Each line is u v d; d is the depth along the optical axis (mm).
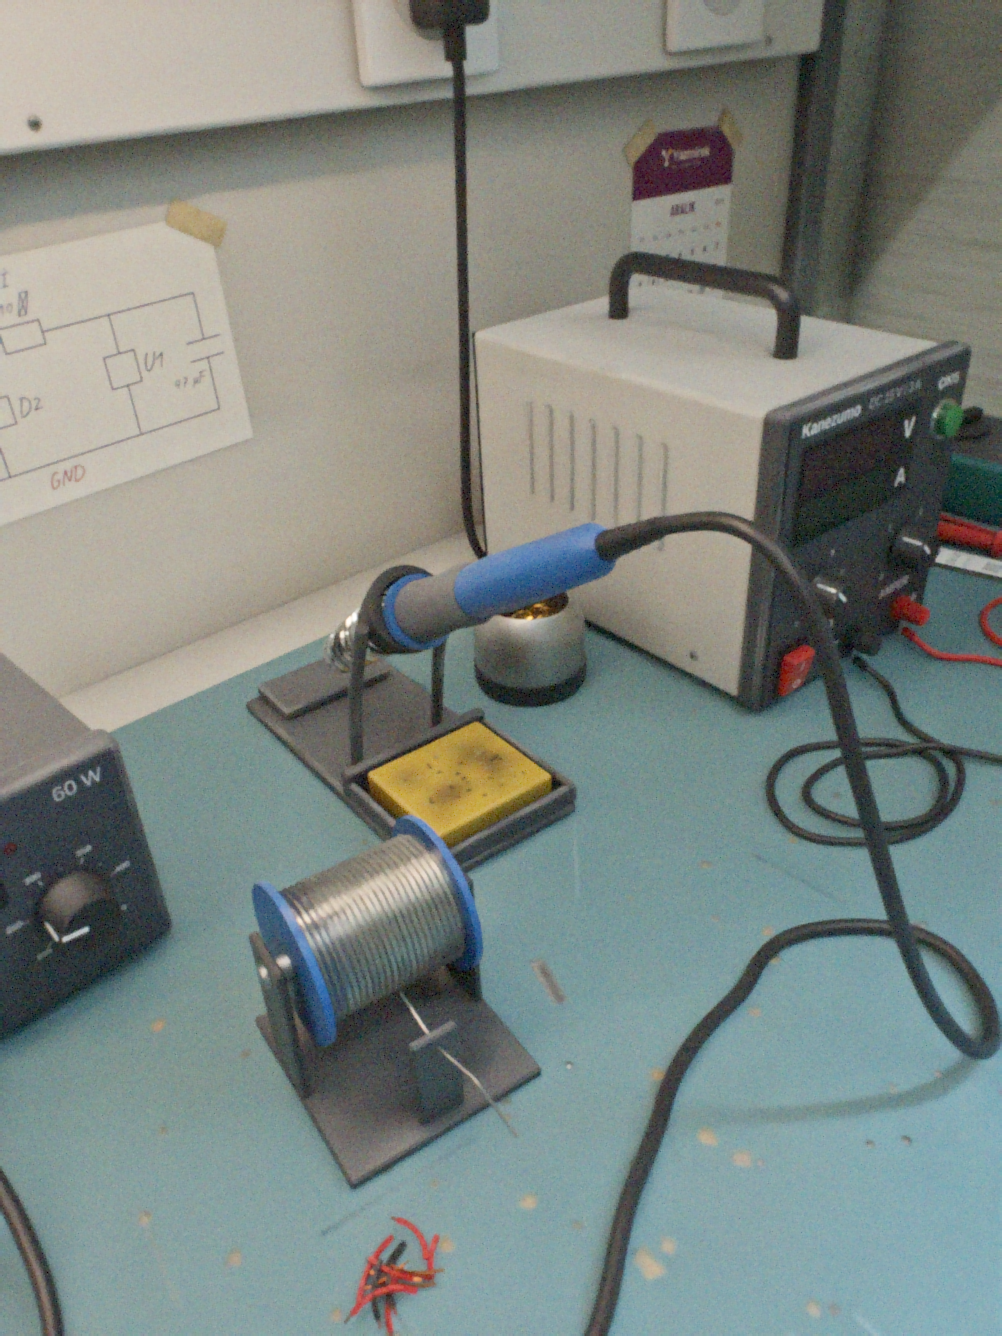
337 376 597
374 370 612
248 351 555
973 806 448
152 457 541
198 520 573
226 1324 287
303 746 498
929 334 931
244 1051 361
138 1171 326
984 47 810
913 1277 288
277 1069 354
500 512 605
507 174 622
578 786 472
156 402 531
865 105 883
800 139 777
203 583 590
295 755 502
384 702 525
